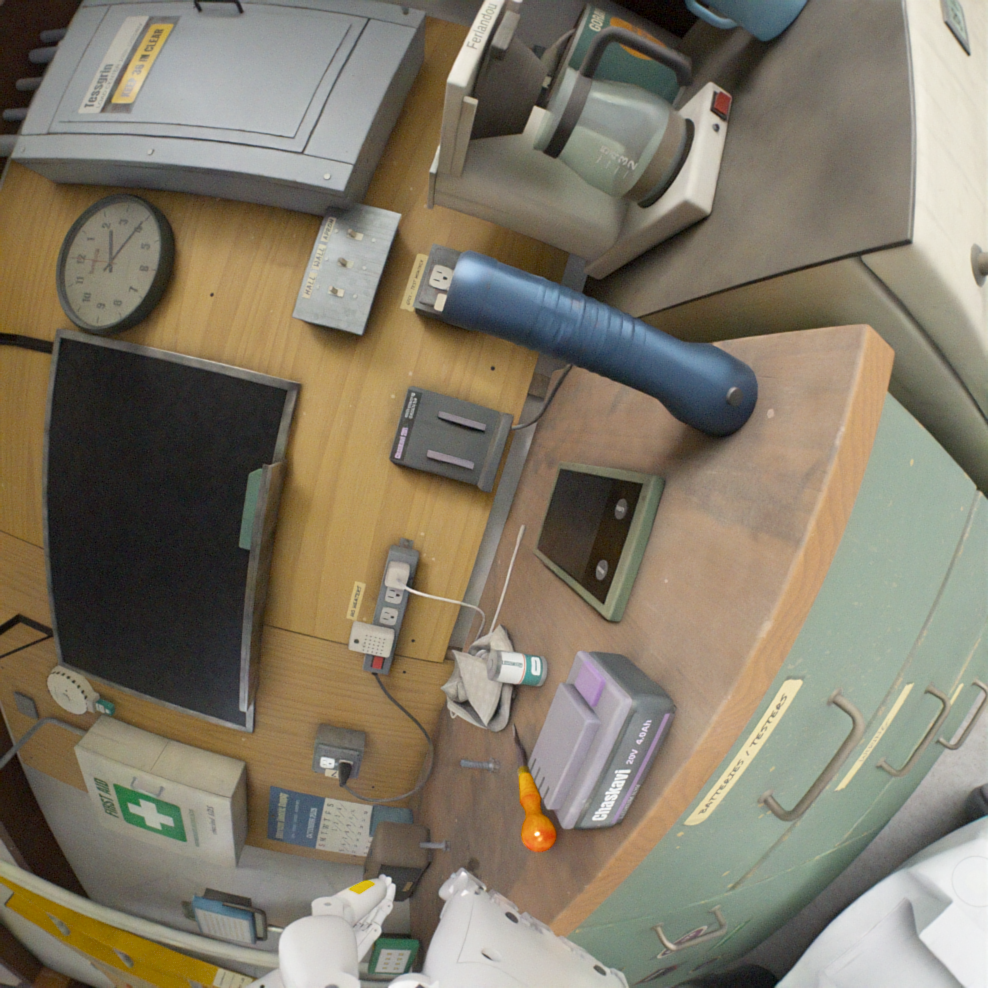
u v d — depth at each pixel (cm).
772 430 20.5
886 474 18.4
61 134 33.6
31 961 104.5
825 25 14.2
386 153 53.1
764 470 20.6
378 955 43.3
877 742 28.2
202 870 91.6
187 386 56.1
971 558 23.9
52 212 43.5
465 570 72.6
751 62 23.2
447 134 29.9
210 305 54.8
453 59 49.5
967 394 21.0
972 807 28.6
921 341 19.0
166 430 57.1
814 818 29.9
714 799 23.2
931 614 24.5
